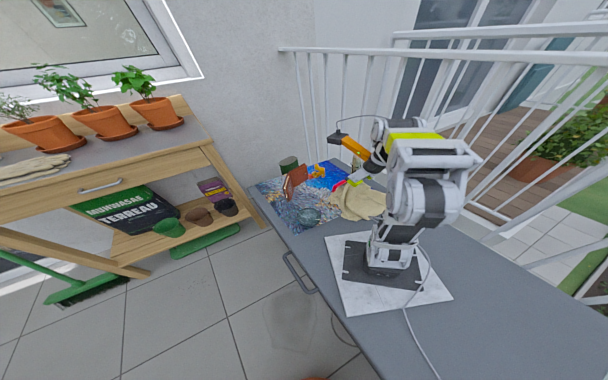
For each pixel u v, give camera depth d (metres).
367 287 0.451
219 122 0.960
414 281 0.446
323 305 0.858
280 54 0.876
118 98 0.724
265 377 0.691
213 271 1.020
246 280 0.969
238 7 0.704
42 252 0.655
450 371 0.343
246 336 0.789
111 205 0.822
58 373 0.739
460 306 0.419
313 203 0.697
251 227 1.234
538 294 0.427
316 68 1.001
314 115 0.946
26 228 0.885
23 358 0.783
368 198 0.692
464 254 0.510
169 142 0.636
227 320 0.839
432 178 0.265
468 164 0.209
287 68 0.933
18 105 0.565
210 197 1.102
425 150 0.238
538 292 0.430
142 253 0.912
